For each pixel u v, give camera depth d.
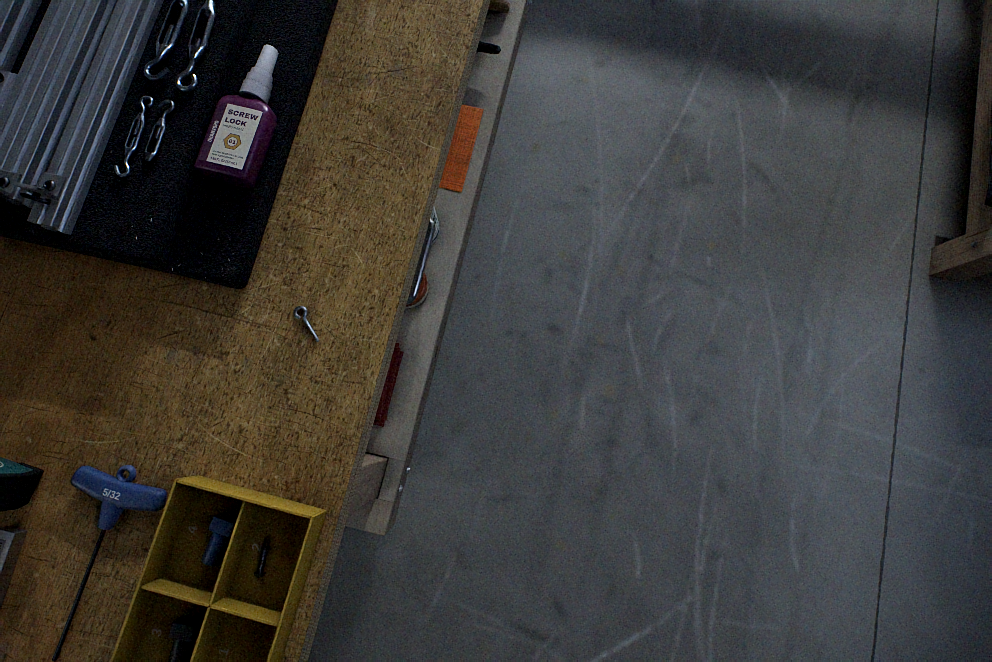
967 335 1.474
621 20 1.653
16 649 0.501
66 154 0.519
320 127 0.599
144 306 0.561
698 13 1.658
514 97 1.604
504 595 1.349
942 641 1.332
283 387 0.546
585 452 1.414
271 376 0.548
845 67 1.625
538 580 1.355
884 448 1.418
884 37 1.644
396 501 1.202
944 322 1.481
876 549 1.371
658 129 1.586
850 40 1.642
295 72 0.585
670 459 1.411
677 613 1.342
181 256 0.546
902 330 1.476
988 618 1.342
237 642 0.498
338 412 0.542
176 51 0.563
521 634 1.332
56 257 0.571
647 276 1.503
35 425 0.538
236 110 0.543
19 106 0.522
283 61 0.588
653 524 1.381
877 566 1.363
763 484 1.400
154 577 0.494
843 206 1.543
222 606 0.476
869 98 1.606
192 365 0.550
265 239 0.575
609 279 1.501
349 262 0.571
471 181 1.296
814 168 1.564
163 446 0.535
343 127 0.599
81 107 0.522
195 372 0.549
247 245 0.549
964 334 1.474
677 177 1.558
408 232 0.577
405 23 0.624
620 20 1.653
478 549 1.369
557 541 1.373
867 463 1.410
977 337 1.473
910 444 1.420
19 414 0.540
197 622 0.493
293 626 0.505
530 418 1.430
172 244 0.549
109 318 0.559
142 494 0.510
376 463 1.067
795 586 1.354
